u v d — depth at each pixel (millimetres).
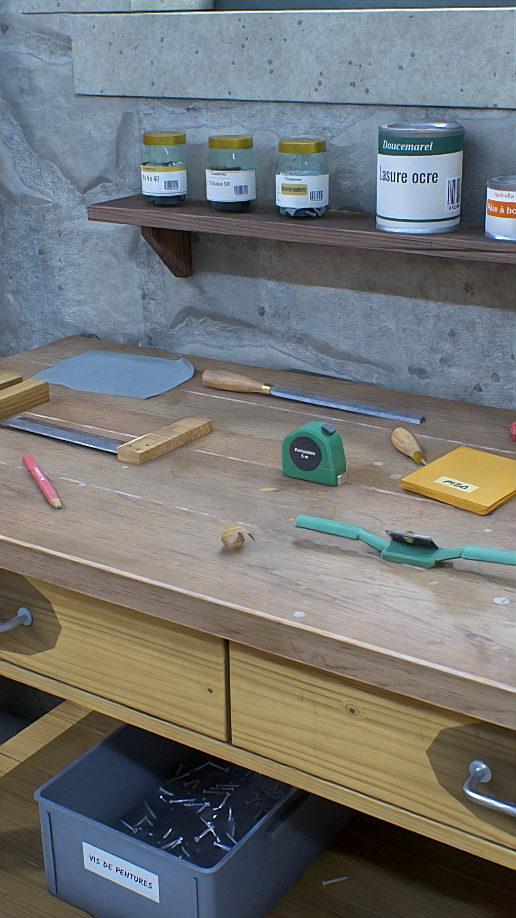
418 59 1582
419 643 1052
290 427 1594
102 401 1712
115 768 1799
